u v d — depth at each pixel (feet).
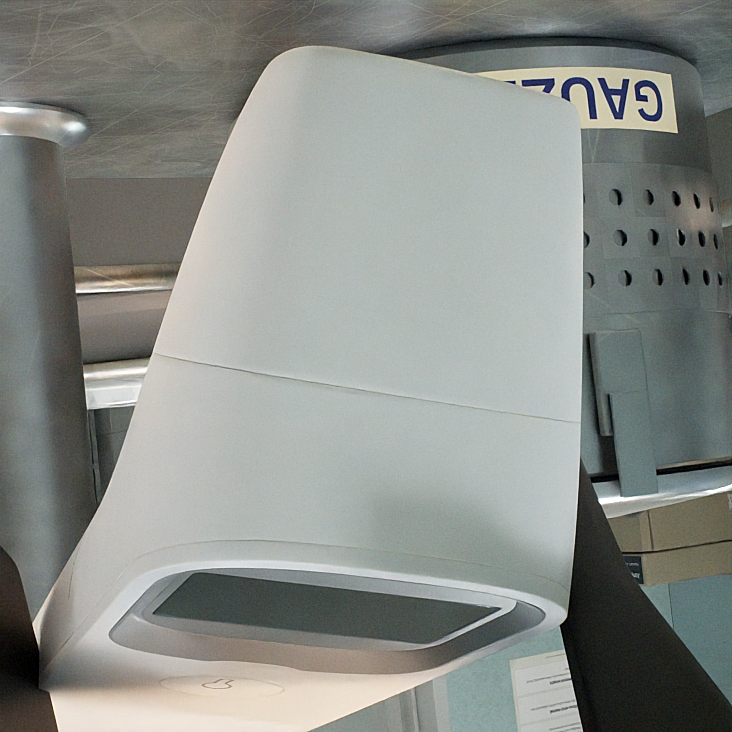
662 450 1.467
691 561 11.228
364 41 1.423
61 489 1.526
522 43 1.461
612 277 1.455
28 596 1.494
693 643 13.122
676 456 1.477
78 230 5.176
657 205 1.493
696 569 11.242
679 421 1.485
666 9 1.423
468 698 12.331
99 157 1.802
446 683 12.223
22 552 1.496
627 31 1.487
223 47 1.394
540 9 1.379
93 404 6.942
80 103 1.541
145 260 5.153
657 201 1.494
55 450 1.526
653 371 1.472
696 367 1.513
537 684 12.645
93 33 1.308
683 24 1.483
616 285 1.456
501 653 12.517
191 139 1.758
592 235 1.452
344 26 1.367
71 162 1.814
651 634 0.426
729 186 9.502
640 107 1.498
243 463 0.378
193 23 1.310
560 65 1.462
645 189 1.493
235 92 1.563
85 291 1.867
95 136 1.693
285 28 1.354
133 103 1.564
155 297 5.108
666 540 11.141
